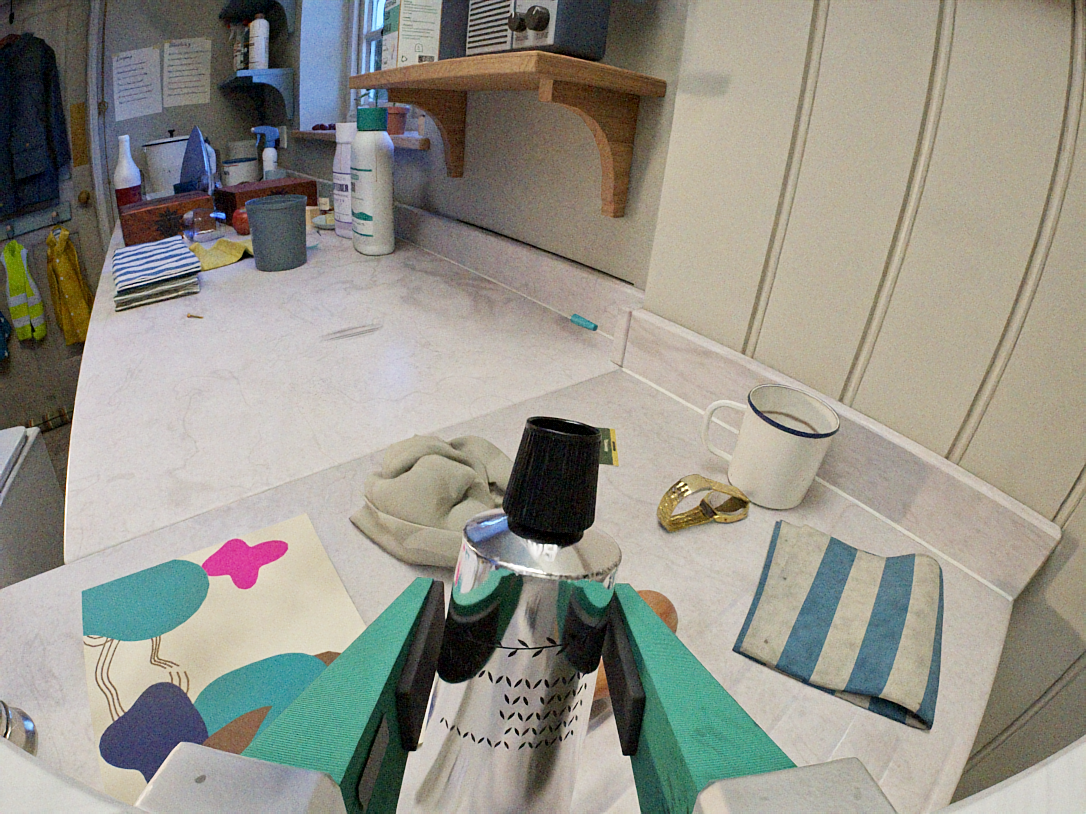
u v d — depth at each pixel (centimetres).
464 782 8.2
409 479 32.4
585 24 44.0
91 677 21.1
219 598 28.3
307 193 125.4
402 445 36.8
